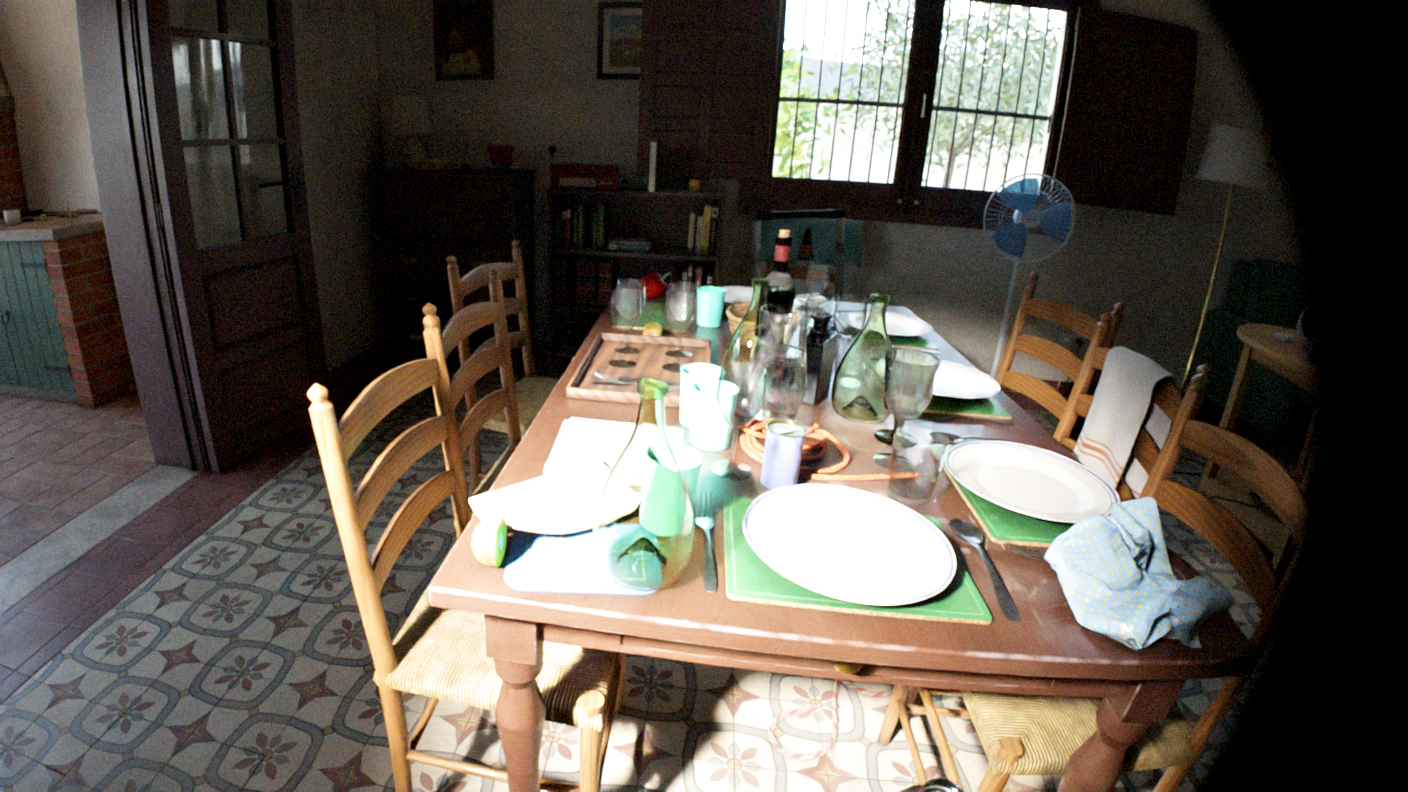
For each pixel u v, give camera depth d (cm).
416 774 127.8
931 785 54.0
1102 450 130.0
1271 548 183.3
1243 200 287.2
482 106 347.1
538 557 75.1
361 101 335.4
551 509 84.6
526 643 78.3
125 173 205.1
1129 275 315.0
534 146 348.6
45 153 322.3
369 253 360.8
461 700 96.9
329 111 307.0
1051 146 299.9
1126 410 122.2
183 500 224.1
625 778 128.6
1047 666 59.9
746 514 80.2
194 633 162.1
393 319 357.1
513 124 347.6
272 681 149.0
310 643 161.9
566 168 318.7
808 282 349.4
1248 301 288.3
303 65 281.4
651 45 311.2
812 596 68.7
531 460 98.5
